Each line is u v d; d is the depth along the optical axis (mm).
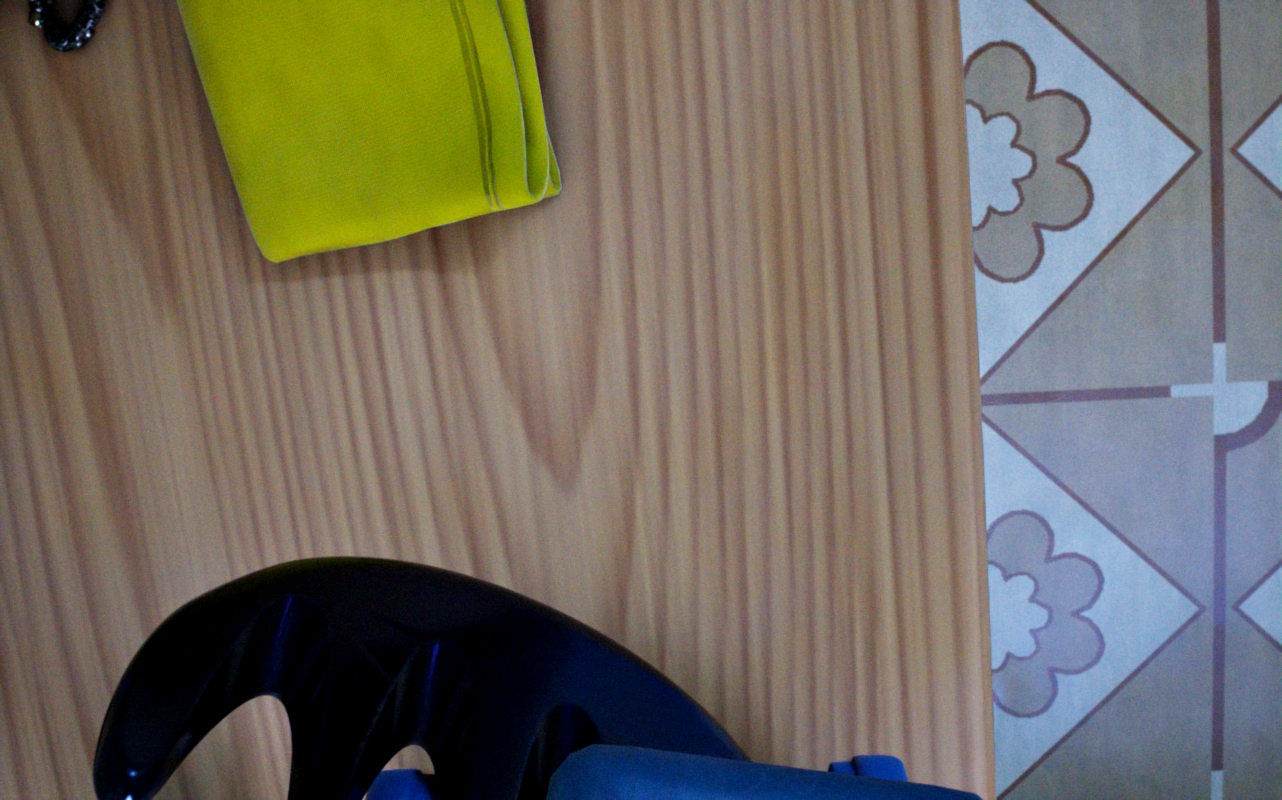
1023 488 1224
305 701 261
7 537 424
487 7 361
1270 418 1184
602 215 380
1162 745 1266
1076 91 1139
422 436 401
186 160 389
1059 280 1177
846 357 382
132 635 427
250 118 374
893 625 398
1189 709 1255
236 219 392
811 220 374
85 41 382
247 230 392
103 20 382
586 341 389
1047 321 1187
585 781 96
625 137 374
